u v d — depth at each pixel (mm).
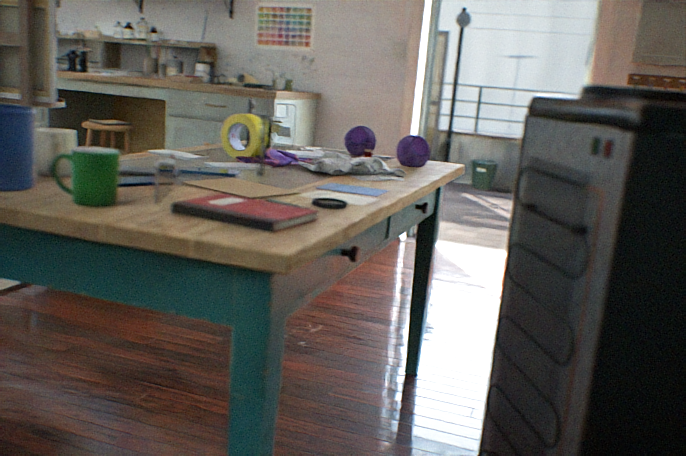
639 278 904
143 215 1181
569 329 968
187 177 1609
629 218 882
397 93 4405
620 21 3925
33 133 1306
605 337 916
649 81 3908
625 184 878
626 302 909
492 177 7279
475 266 4070
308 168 1916
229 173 1660
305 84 4592
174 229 1100
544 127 1114
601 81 3988
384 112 4454
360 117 4511
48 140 1424
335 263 1404
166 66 4554
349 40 4445
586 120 982
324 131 4607
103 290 1212
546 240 1088
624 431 953
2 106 1333
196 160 1911
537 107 1141
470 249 4491
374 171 1886
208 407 2110
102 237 1110
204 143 4059
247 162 1890
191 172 1660
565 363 975
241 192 1450
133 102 4979
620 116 897
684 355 940
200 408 2100
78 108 4703
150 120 4960
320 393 2268
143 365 2363
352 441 1985
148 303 1186
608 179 919
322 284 1359
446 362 2613
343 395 2268
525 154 1181
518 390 1162
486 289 3619
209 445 1899
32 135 1301
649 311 917
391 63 4384
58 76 4339
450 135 7526
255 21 4623
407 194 1661
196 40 4790
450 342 2822
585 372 953
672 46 3728
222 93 3998
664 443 968
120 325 2699
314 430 2028
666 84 3894
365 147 2367
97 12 5002
